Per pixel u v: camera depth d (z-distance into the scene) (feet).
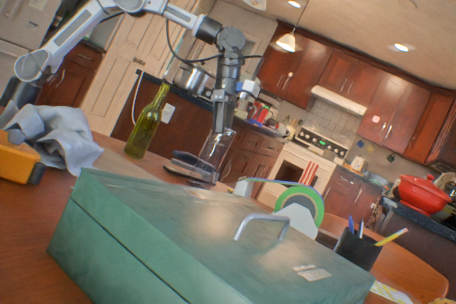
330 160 17.499
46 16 10.066
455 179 14.600
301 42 19.605
